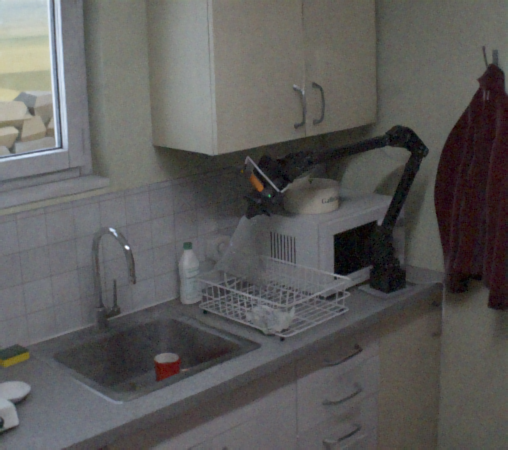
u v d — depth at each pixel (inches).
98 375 98.57
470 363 116.82
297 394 97.51
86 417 78.58
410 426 116.38
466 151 109.74
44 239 97.42
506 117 105.42
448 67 113.80
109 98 102.87
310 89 109.76
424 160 118.77
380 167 124.77
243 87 101.19
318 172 131.31
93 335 99.55
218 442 88.79
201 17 98.01
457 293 113.32
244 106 101.57
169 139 105.37
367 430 108.70
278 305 95.42
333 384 102.28
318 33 109.97
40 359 92.25
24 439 73.98
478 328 115.21
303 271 111.68
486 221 106.49
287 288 115.03
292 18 106.23
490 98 106.97
